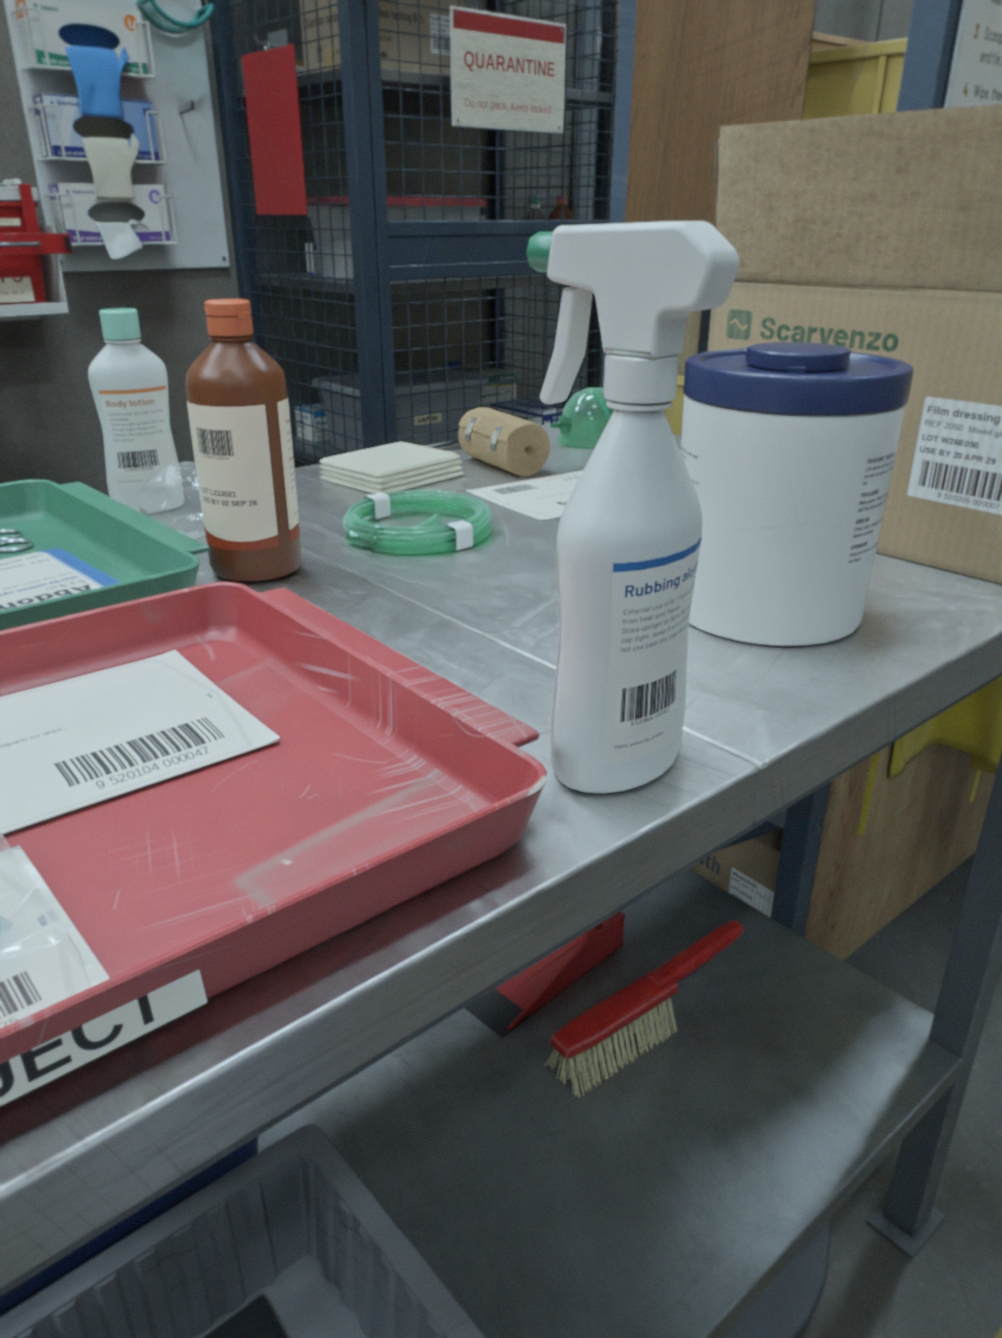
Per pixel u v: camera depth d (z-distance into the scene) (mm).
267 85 2125
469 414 1034
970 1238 1170
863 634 615
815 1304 1080
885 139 662
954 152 633
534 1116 971
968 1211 1201
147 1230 737
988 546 695
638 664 418
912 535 735
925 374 694
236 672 554
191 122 2330
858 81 979
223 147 2401
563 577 408
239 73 2285
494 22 2119
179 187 2360
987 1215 1197
